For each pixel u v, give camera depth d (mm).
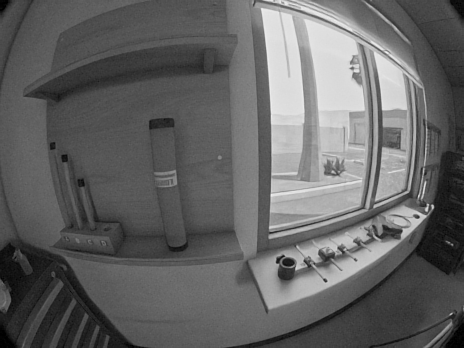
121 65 266
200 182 404
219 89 367
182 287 478
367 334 504
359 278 708
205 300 508
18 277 137
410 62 431
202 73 352
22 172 289
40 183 320
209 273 481
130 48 220
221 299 519
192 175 398
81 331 227
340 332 632
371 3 326
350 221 585
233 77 377
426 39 504
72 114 305
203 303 511
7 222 250
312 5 317
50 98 250
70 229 299
